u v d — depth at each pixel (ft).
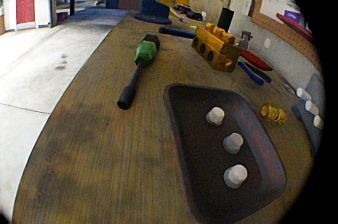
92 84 0.625
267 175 0.344
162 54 0.986
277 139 0.539
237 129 0.502
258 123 0.460
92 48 7.893
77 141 0.412
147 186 0.349
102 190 0.322
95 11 17.967
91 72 0.694
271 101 0.809
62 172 0.331
